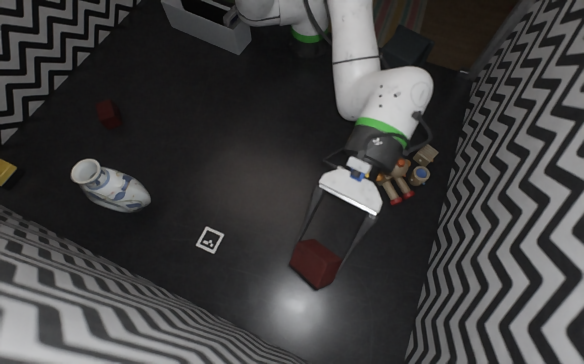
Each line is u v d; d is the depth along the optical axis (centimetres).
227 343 50.2
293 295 78.6
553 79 56.1
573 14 58.1
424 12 252.3
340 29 62.7
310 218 57.6
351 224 86.3
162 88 107.3
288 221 86.8
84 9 106.6
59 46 103.3
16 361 17.8
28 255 44.7
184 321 51.1
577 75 49.4
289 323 75.9
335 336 74.6
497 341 43.5
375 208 53.7
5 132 97.6
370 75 60.5
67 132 99.9
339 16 62.0
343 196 57.0
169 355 31.2
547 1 72.1
